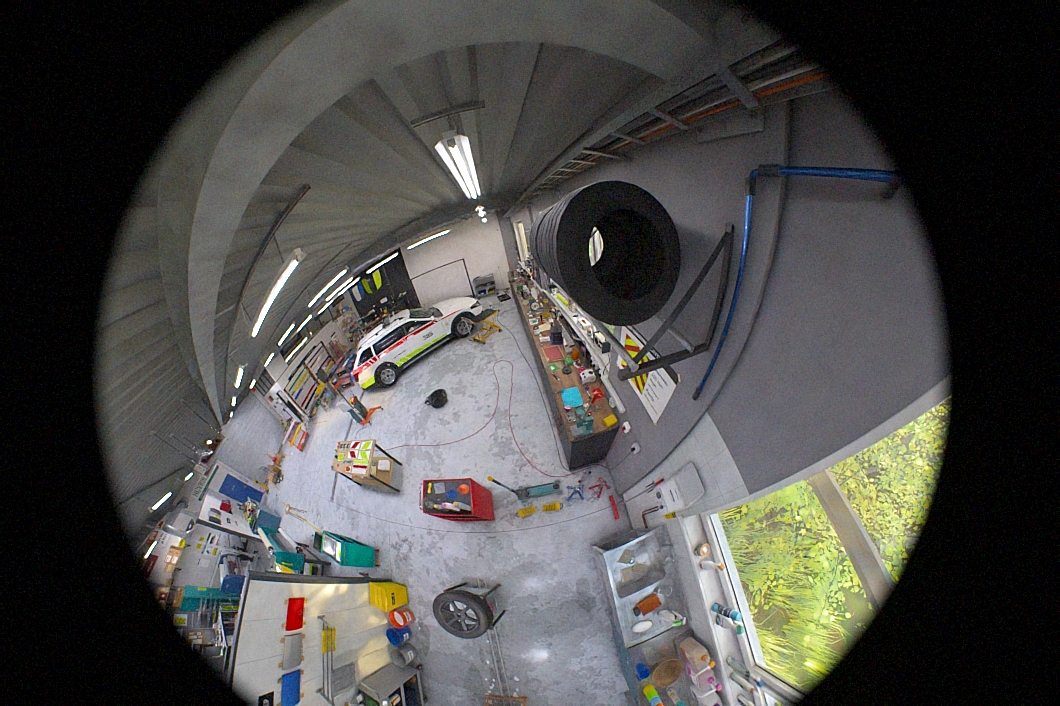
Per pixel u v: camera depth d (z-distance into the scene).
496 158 0.986
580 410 2.109
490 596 1.012
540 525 1.943
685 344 0.572
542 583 1.232
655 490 0.934
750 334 0.316
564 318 3.364
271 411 3.040
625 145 0.297
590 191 0.375
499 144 0.688
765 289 0.183
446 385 4.274
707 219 0.279
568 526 1.857
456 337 5.802
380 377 4.334
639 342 1.240
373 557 1.218
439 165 0.851
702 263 0.436
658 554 0.753
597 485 2.072
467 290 8.056
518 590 1.172
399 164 0.511
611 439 2.061
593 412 2.057
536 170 1.462
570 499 2.157
